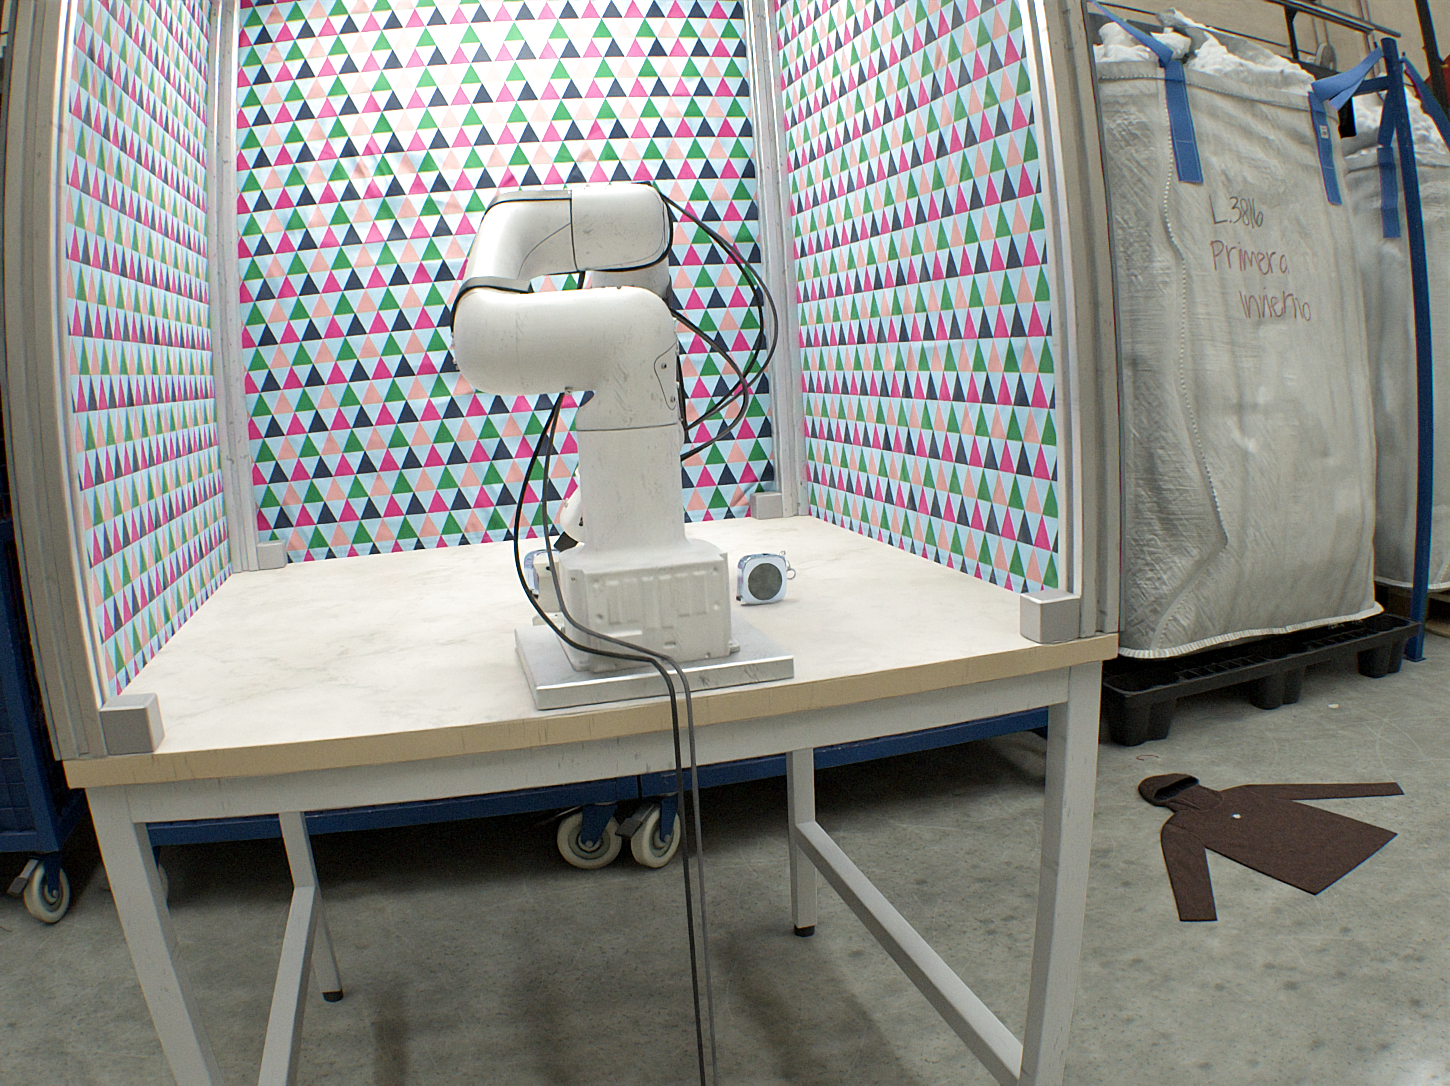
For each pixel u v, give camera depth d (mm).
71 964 1600
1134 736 2432
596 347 808
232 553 1437
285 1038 1116
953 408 1138
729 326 1601
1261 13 9504
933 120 1083
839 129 1337
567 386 833
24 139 610
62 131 636
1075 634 865
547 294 825
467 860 2107
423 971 1672
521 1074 1385
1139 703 2376
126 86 910
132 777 697
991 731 2164
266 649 996
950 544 1181
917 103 1112
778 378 1591
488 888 1981
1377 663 2653
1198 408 2362
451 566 1390
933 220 1122
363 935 1791
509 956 1724
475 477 1546
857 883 1482
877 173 1244
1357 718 2397
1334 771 2109
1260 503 2392
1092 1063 1289
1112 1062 1282
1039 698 875
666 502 840
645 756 798
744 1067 1386
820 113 1391
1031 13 798
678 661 816
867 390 1363
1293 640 2672
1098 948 1589
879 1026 1459
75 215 780
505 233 921
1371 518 2556
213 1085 755
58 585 665
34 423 651
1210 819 1977
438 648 972
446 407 1521
